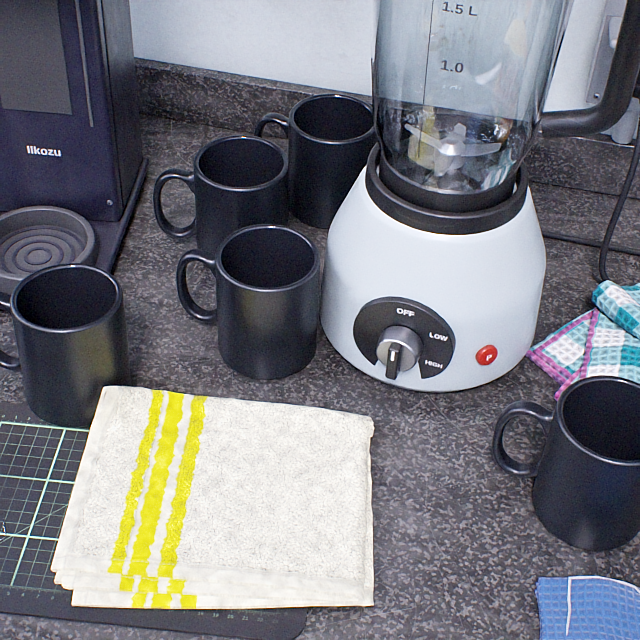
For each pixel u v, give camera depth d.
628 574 0.772
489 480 0.827
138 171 1.064
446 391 0.872
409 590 0.756
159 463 0.805
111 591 0.735
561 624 0.727
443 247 0.800
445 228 0.795
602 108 0.750
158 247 1.008
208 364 0.903
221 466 0.805
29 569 0.752
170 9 1.093
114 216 1.000
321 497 0.789
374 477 0.825
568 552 0.783
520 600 0.753
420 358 0.847
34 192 0.989
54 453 0.826
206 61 1.123
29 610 0.729
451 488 0.821
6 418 0.849
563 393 0.760
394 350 0.814
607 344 0.904
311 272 0.841
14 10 0.864
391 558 0.774
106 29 0.894
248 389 0.885
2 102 0.925
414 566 0.770
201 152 0.950
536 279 0.851
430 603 0.749
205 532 0.763
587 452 0.723
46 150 0.955
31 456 0.823
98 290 0.846
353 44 1.070
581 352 0.914
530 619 0.743
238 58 1.112
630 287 0.947
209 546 0.755
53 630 0.723
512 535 0.792
